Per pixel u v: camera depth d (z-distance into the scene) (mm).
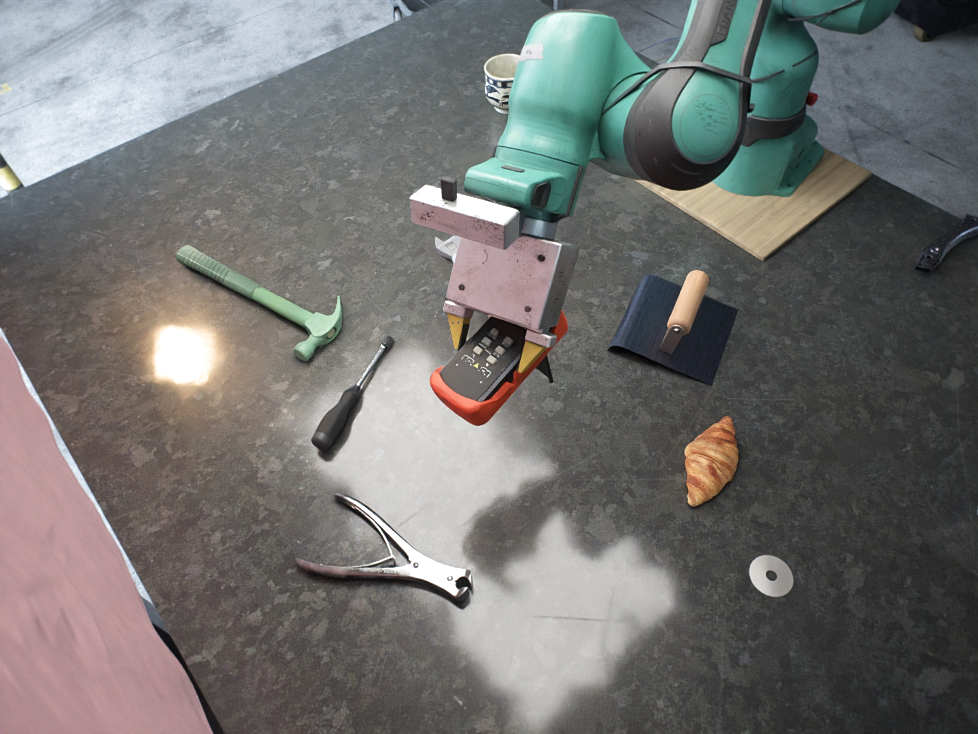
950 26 2976
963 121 2770
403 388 991
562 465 909
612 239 1153
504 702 744
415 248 1159
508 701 744
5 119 3035
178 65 3243
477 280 680
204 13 3527
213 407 984
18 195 1281
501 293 671
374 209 1220
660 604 798
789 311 1048
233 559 850
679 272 1104
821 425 929
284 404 983
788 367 987
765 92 1055
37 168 2819
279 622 803
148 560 853
